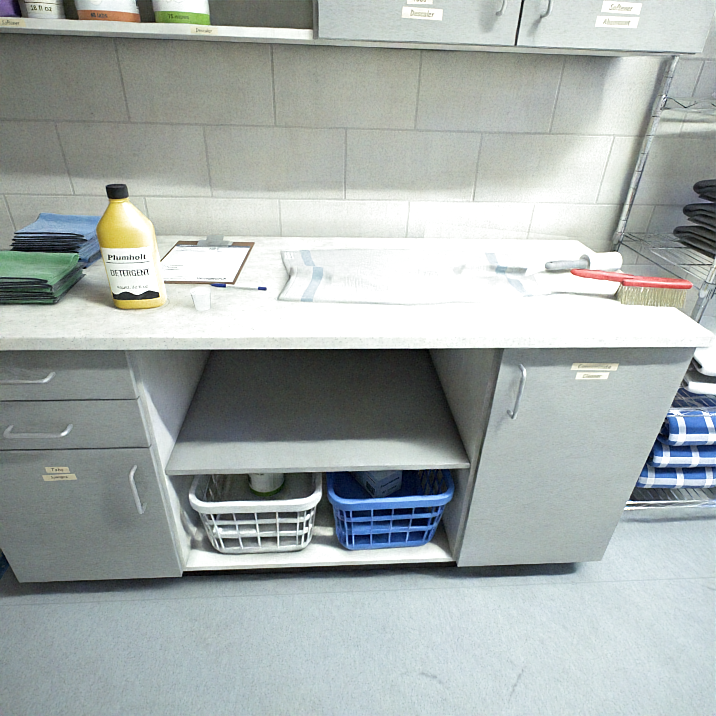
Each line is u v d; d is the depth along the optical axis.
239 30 1.018
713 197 1.371
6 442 1.108
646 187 1.553
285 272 1.284
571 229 1.609
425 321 1.061
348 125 1.406
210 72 1.318
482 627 1.395
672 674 1.301
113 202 0.964
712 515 1.779
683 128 1.468
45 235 1.216
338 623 1.392
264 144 1.418
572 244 1.571
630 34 1.049
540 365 1.091
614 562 1.595
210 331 0.991
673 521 1.749
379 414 1.433
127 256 1.001
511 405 1.145
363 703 1.219
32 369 1.015
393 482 1.637
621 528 1.715
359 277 1.216
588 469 1.271
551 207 1.567
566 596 1.486
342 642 1.347
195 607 1.420
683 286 1.143
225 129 1.391
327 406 1.459
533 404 1.148
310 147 1.430
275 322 1.035
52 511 1.228
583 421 1.185
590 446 1.229
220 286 1.183
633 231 1.626
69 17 1.223
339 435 1.347
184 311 1.066
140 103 1.345
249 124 1.388
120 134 1.381
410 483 1.704
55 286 1.069
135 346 0.975
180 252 1.381
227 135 1.399
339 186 1.492
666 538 1.684
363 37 1.021
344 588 1.486
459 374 1.370
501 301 1.165
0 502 1.201
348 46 1.307
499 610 1.440
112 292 1.046
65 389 1.046
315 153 1.439
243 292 1.164
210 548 1.456
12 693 1.214
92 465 1.159
